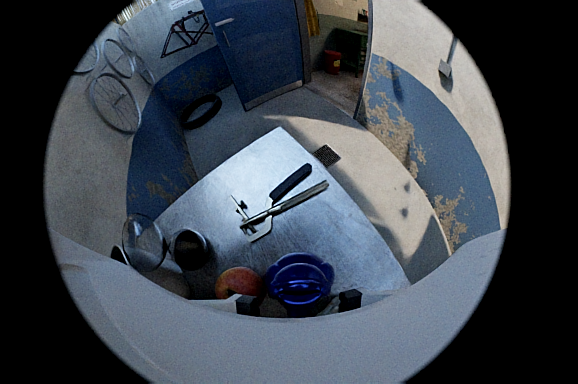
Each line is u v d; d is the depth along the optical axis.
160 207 0.552
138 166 0.496
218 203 0.258
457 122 0.269
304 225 0.222
